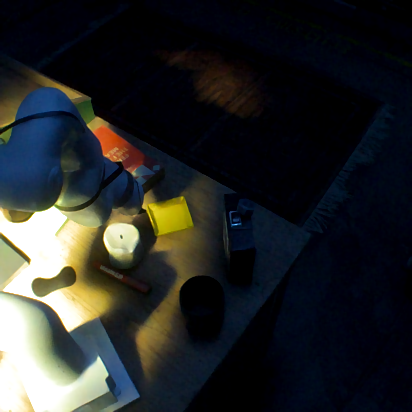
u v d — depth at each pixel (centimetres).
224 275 94.0
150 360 83.7
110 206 77.7
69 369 67.8
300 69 263.3
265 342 137.4
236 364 113.8
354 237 196.1
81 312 89.2
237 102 246.0
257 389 159.2
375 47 279.0
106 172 77.1
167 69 263.6
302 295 180.6
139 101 247.3
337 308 177.0
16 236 99.7
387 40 284.3
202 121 237.5
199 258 96.3
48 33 291.3
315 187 211.7
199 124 236.2
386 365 162.9
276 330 172.3
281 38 282.8
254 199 207.9
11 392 79.5
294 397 157.2
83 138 62.3
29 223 101.7
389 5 269.6
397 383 158.7
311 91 251.6
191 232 100.1
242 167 219.0
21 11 310.4
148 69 263.9
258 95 249.4
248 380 161.2
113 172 78.4
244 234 86.5
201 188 107.1
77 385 71.9
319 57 271.2
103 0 314.8
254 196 208.9
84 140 62.8
